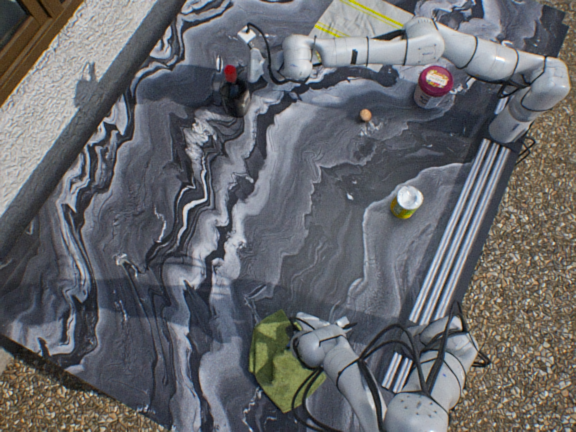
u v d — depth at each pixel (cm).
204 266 144.0
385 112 160.7
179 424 130.2
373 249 145.7
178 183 152.5
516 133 147.8
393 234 147.2
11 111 145.7
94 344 136.8
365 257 144.9
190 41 169.7
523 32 170.9
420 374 73.3
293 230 147.6
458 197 150.6
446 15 173.3
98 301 140.7
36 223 148.3
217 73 165.5
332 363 88.3
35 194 173.5
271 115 160.3
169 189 151.9
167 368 134.8
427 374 80.8
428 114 160.5
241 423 130.3
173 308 140.0
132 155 155.6
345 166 154.4
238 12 173.7
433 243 146.3
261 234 147.2
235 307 140.1
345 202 150.5
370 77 165.0
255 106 161.4
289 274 143.2
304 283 142.4
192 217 148.9
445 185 152.4
